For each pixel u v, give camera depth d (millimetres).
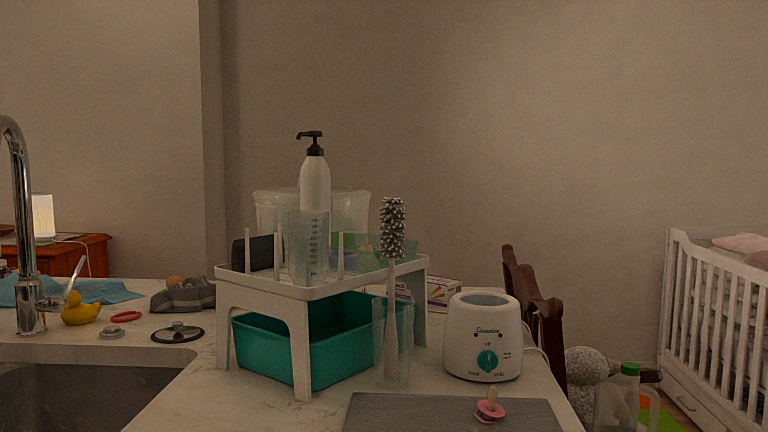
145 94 2933
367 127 3205
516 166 3185
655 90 3088
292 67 3186
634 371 1376
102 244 2976
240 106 3232
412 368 1030
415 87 3161
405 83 3161
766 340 2338
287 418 841
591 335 3284
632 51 3069
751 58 3038
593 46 3078
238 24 3173
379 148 3216
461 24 3103
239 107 3233
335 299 1238
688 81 3072
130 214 3021
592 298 3256
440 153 3200
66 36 2918
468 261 3271
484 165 3194
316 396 914
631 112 3111
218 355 1020
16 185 1141
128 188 3003
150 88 2927
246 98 3224
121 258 3055
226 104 3235
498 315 954
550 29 3079
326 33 3151
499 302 1040
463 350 967
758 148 3096
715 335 2590
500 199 3214
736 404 2412
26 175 1148
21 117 2987
